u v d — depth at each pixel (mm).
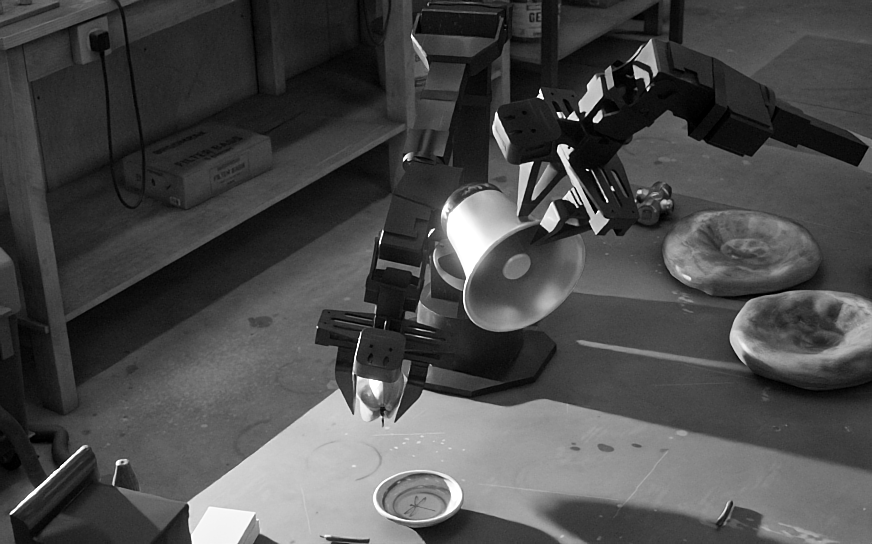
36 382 3452
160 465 3134
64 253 3533
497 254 1419
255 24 4400
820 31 5605
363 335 1521
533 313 1452
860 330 1868
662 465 1674
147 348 3581
